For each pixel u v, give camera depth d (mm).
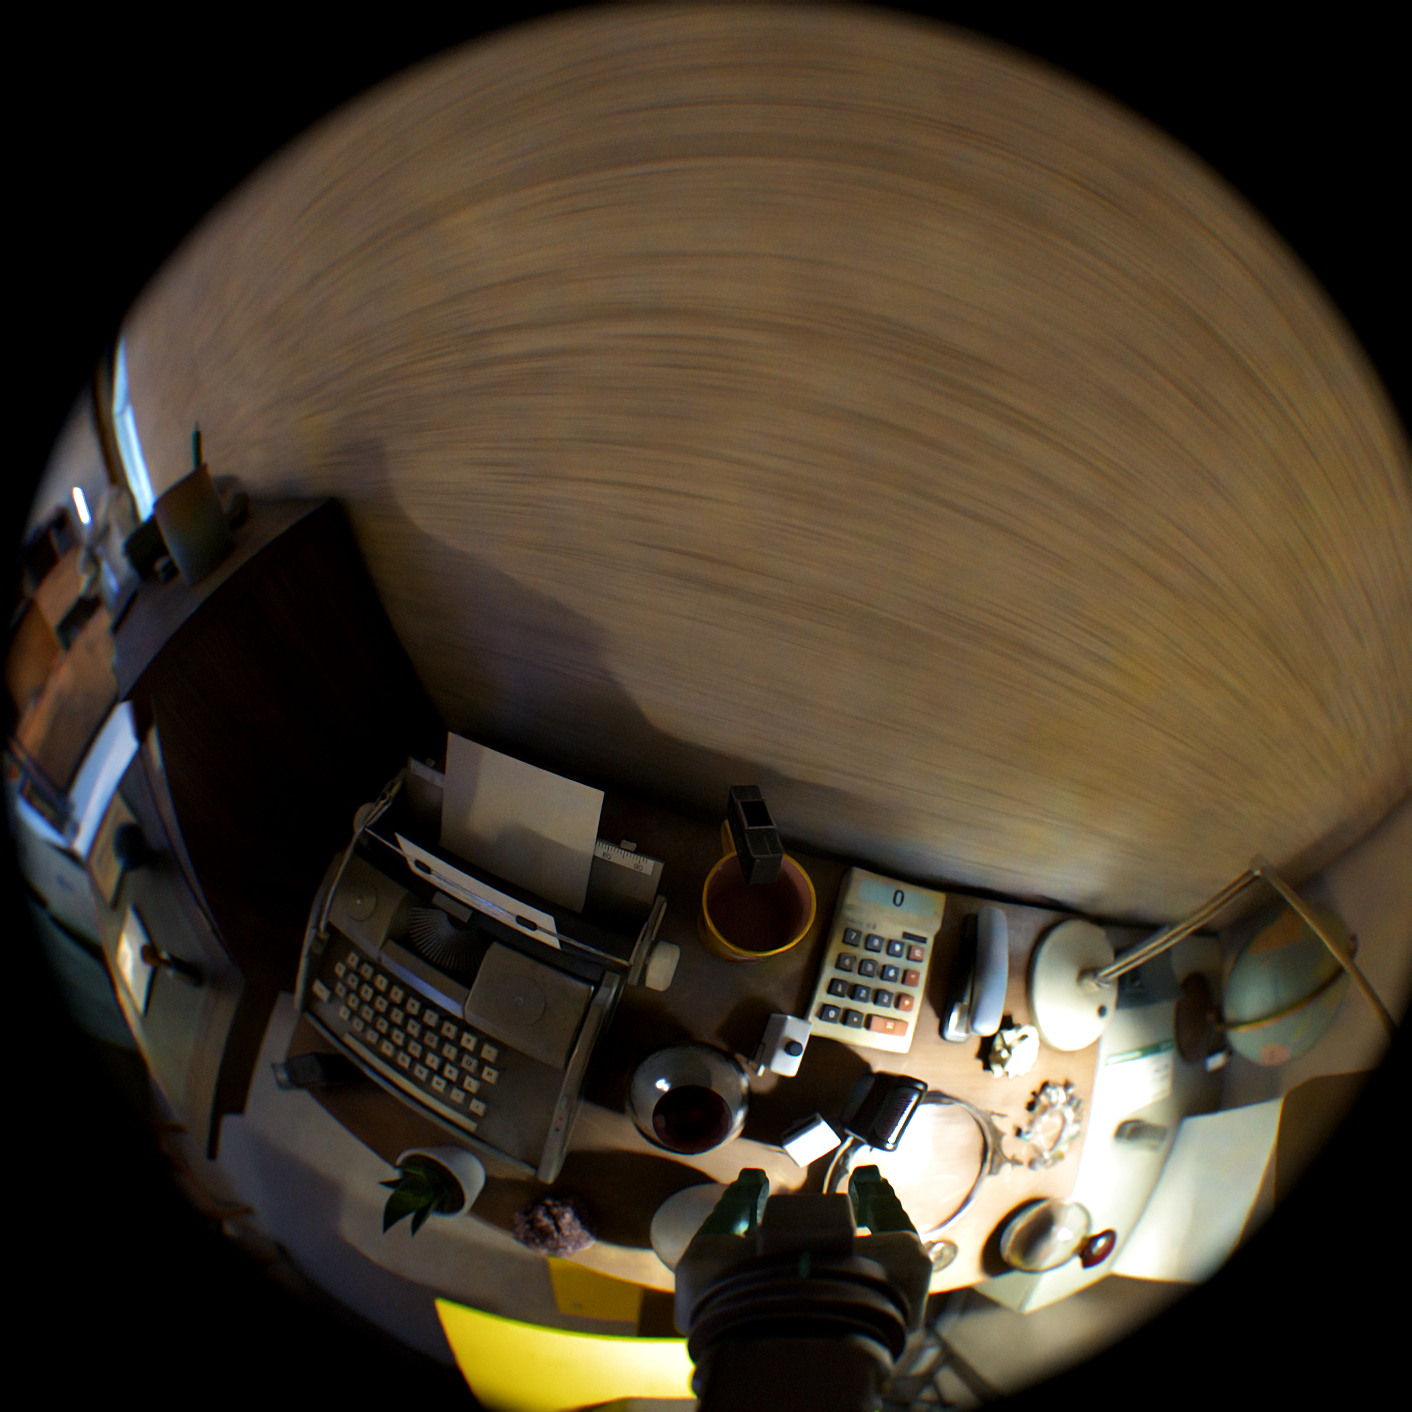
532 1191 174
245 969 180
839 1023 310
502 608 311
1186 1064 232
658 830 428
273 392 153
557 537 246
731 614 258
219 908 164
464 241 92
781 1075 286
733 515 208
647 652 304
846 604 229
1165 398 80
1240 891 167
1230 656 141
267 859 237
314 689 287
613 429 184
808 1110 264
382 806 283
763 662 280
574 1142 219
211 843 165
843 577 217
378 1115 174
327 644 291
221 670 170
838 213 79
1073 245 51
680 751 388
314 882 306
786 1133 237
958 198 57
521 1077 231
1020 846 352
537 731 446
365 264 84
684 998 325
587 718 394
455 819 302
